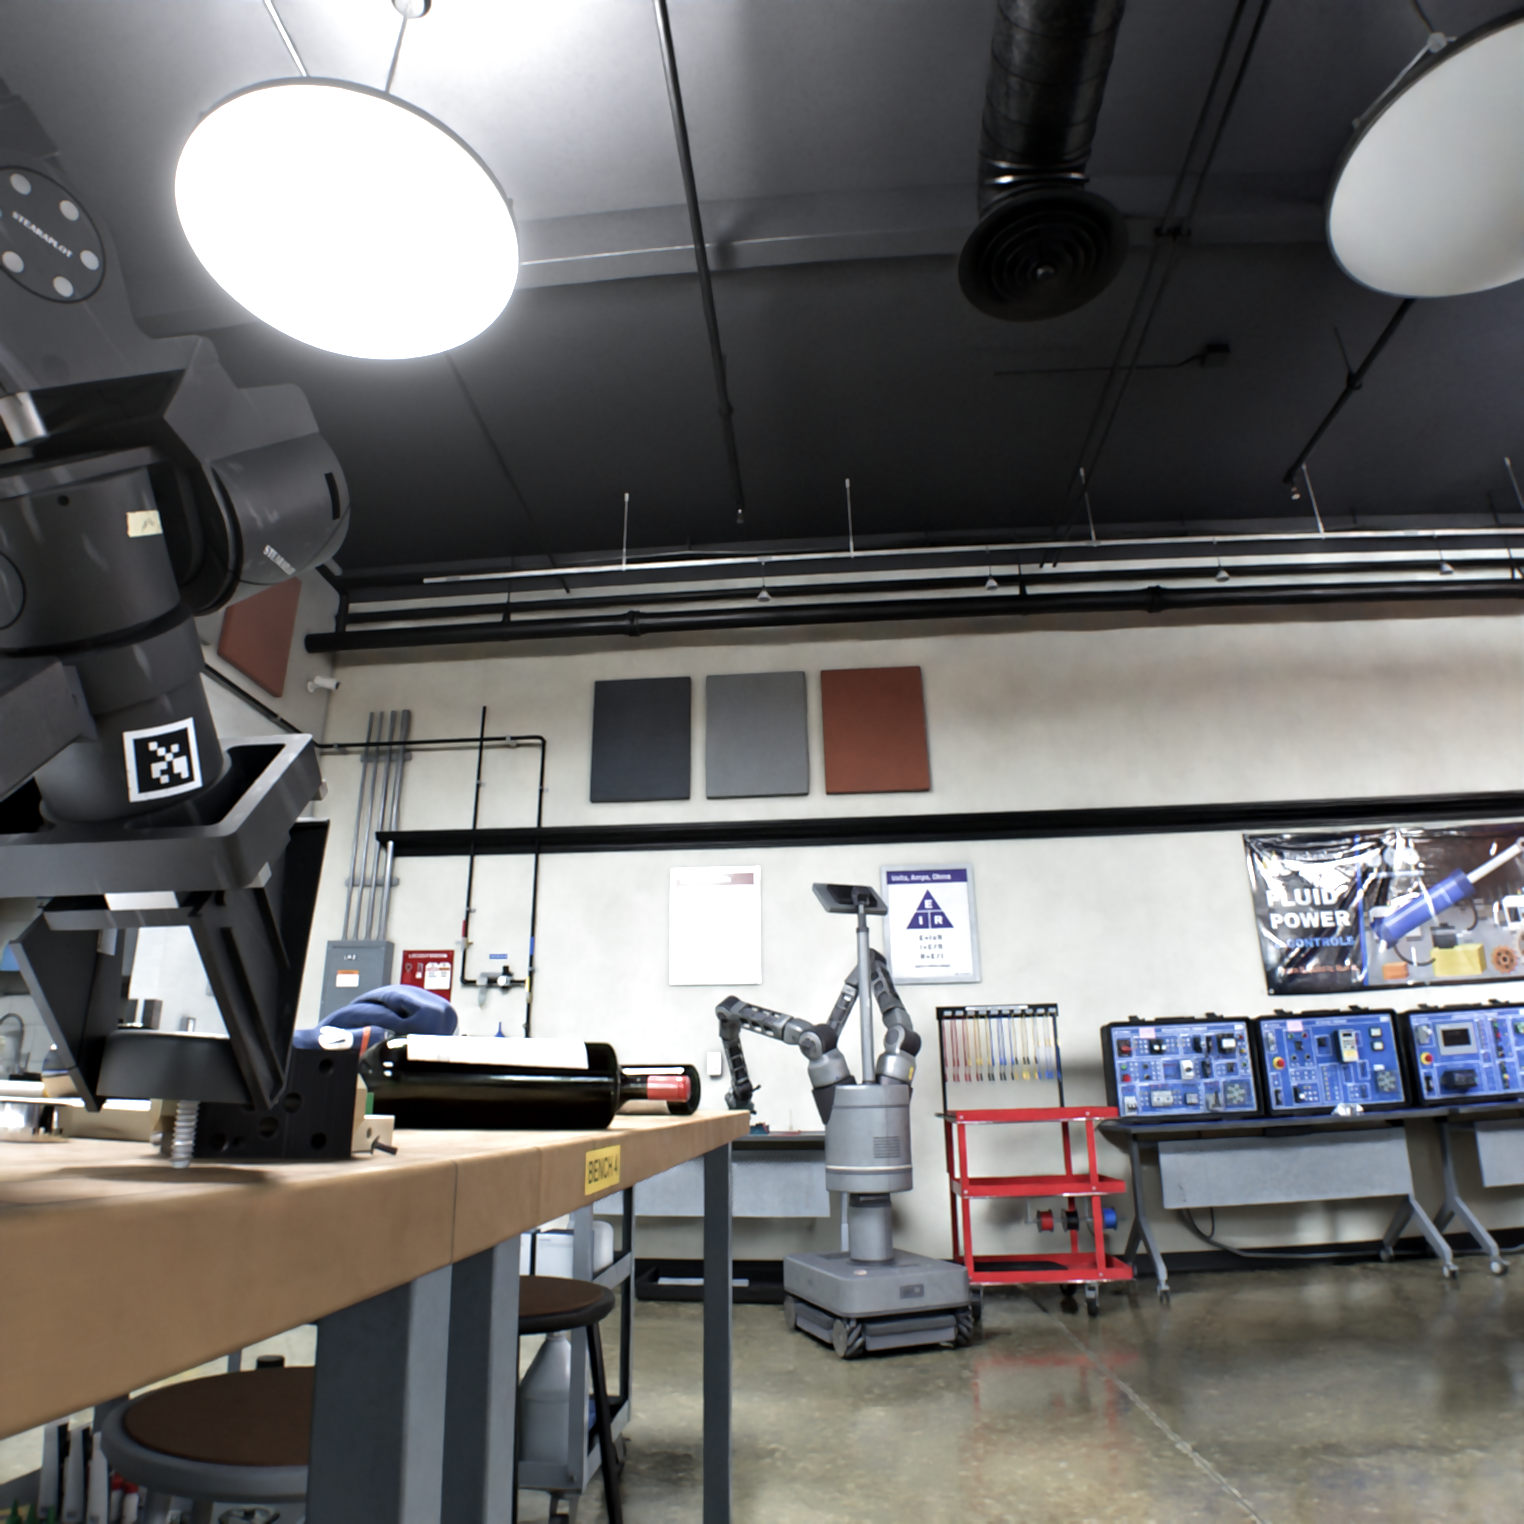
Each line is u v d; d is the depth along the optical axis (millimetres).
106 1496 1331
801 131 3417
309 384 4679
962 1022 4591
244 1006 303
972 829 5385
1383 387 4613
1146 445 5141
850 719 5667
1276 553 5783
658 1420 2621
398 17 2976
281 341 4391
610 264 3719
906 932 5260
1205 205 3457
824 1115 3788
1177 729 5479
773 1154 4477
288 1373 973
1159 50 3057
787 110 3336
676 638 6028
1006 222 2878
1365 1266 4307
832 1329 3365
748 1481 2171
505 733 5936
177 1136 314
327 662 6154
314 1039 968
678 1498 2071
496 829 5632
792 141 3457
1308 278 3981
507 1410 545
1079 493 5581
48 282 233
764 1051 5136
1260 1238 4541
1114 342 4415
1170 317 4248
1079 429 5030
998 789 5479
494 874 5637
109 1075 299
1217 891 5146
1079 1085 4897
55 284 235
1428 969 4864
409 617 6239
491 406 4875
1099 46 2425
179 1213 227
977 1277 3842
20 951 280
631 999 5307
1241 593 5302
